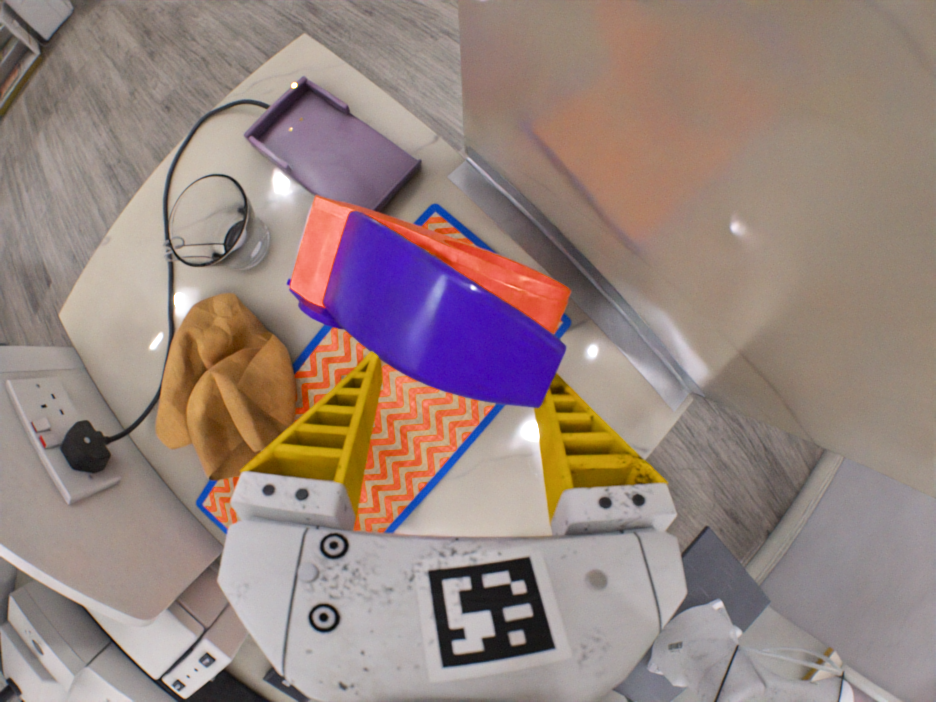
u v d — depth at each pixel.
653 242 0.243
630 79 0.135
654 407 0.427
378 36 1.147
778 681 0.325
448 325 0.153
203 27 1.067
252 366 0.330
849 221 0.093
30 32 0.724
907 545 0.666
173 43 1.051
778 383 0.227
